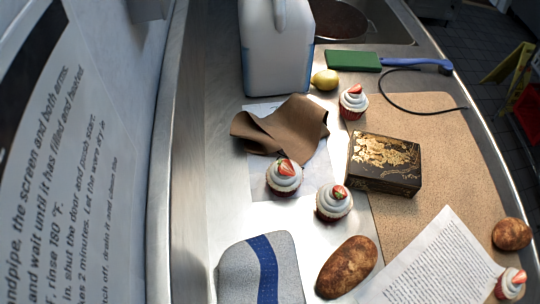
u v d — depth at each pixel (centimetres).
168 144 35.4
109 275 19.0
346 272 45.9
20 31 10.7
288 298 46.7
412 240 53.3
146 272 27.1
